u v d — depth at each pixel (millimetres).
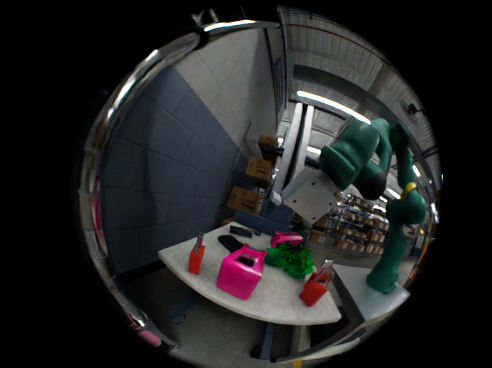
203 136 630
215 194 1037
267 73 970
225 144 913
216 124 694
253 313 84
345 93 1044
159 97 228
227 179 1127
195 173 689
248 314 84
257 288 142
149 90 159
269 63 852
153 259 402
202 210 896
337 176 160
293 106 3335
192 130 522
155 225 437
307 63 1271
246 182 1769
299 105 546
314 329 136
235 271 116
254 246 322
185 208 680
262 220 492
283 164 528
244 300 107
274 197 216
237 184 1503
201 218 909
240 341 148
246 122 1107
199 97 435
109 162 131
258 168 1124
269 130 2147
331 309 76
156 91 194
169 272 475
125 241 222
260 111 1338
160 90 208
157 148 356
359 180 189
